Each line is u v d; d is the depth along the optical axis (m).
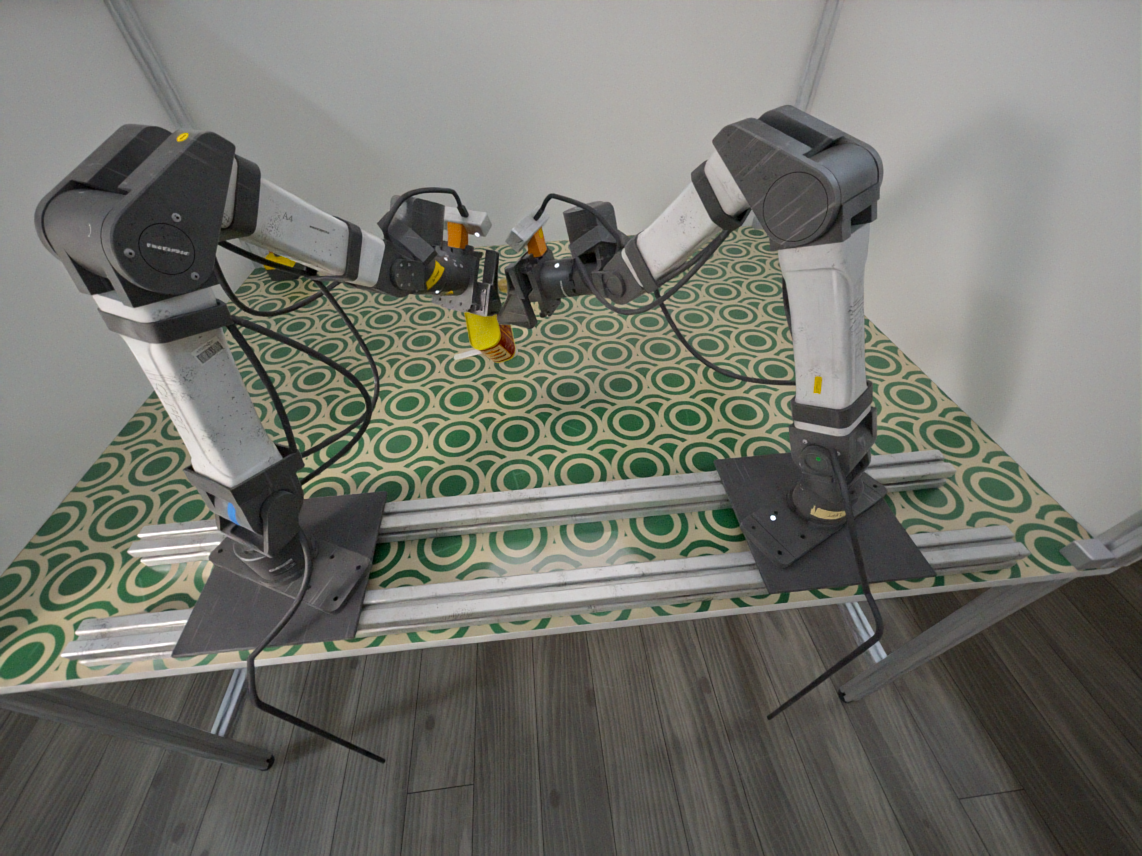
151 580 0.593
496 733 1.077
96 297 0.336
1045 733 1.037
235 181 0.354
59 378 0.702
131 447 0.765
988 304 0.692
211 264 0.343
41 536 0.647
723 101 1.066
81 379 0.735
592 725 1.081
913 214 0.812
